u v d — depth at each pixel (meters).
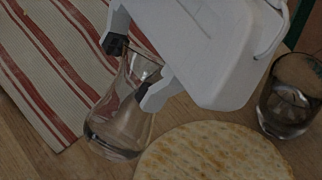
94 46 0.762
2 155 0.708
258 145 0.732
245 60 0.377
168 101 0.767
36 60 0.756
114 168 0.713
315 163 0.738
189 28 0.406
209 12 0.397
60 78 0.741
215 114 0.763
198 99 0.392
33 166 0.705
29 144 0.719
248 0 0.381
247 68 0.382
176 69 0.411
